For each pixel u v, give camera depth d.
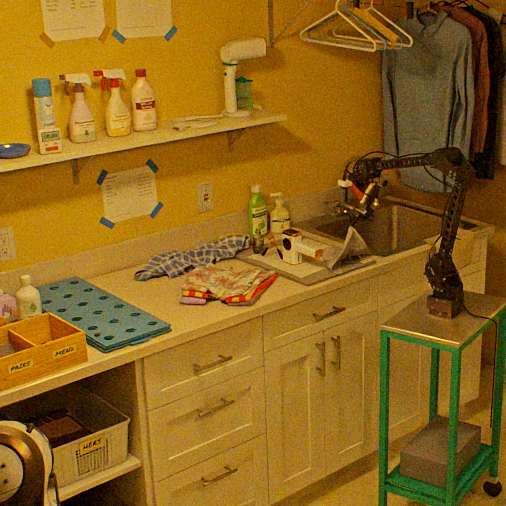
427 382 3.976
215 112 3.595
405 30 3.953
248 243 3.638
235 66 3.452
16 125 3.074
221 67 3.576
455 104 3.848
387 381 3.298
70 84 3.169
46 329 2.868
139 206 3.478
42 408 3.369
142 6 3.279
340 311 3.421
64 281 3.288
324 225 3.975
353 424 3.719
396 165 3.336
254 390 3.282
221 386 3.170
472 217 4.647
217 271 3.428
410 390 3.921
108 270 3.435
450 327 3.212
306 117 3.938
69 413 3.306
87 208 3.333
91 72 3.211
